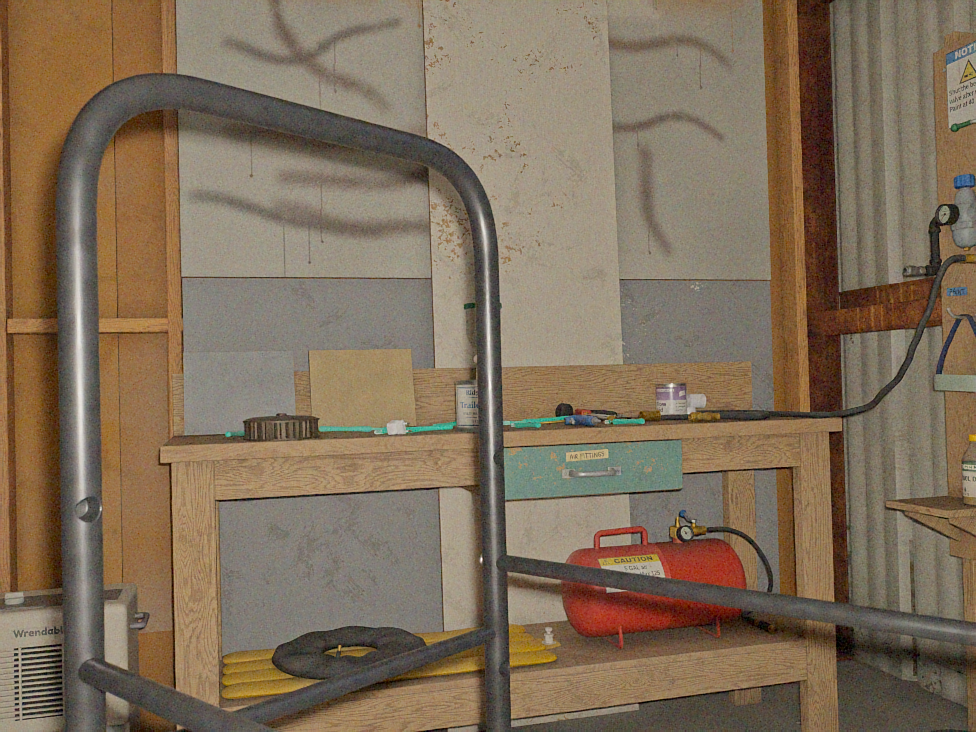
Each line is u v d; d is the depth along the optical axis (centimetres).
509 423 242.4
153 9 254.1
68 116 247.4
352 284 257.2
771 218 306.0
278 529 250.1
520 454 212.0
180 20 246.2
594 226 273.1
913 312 253.2
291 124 82.7
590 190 273.5
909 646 285.7
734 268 290.3
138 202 251.8
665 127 284.8
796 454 234.3
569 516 265.1
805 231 317.3
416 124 263.2
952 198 236.0
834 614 76.7
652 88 283.9
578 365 260.5
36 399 243.6
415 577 260.1
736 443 229.7
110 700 199.3
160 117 253.9
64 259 67.1
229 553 246.4
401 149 93.0
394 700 204.7
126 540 248.9
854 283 305.1
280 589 249.8
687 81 287.3
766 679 230.4
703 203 287.8
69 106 247.6
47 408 244.3
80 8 248.9
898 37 286.9
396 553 258.8
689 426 222.9
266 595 248.8
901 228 287.2
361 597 255.8
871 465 298.6
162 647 250.7
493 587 102.2
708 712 263.9
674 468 222.7
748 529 270.8
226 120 248.8
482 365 102.9
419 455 207.6
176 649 192.3
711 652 226.4
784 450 233.4
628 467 219.4
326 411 236.7
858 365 304.3
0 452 233.0
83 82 248.7
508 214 266.0
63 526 67.0
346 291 256.7
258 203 250.6
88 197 67.9
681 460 223.2
